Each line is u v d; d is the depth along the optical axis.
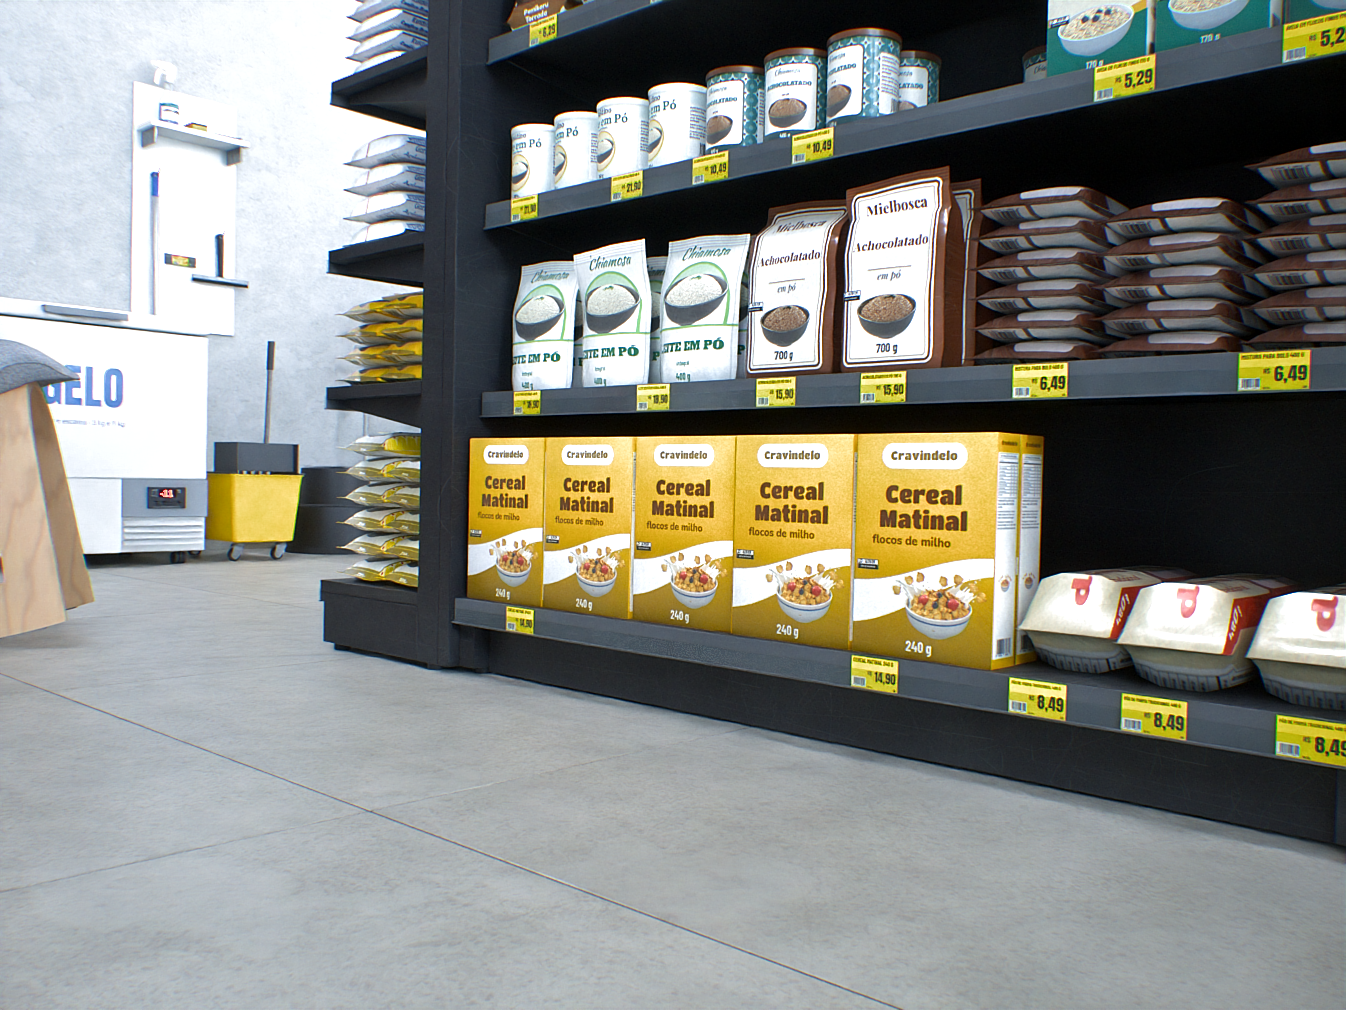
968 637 1.353
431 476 2.022
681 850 1.073
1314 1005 0.778
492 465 1.951
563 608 1.832
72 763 1.337
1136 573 1.391
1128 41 1.278
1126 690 1.222
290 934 0.858
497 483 1.942
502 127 2.038
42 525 2.180
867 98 1.525
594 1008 0.750
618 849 1.072
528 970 0.805
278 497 4.398
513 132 1.992
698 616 1.646
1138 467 1.660
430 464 2.024
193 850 1.042
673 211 1.931
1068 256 1.352
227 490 4.291
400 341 2.224
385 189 2.183
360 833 1.102
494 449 1.947
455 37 1.973
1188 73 1.220
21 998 0.745
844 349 1.534
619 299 1.844
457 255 1.978
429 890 0.955
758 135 1.682
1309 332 1.183
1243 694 1.214
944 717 1.412
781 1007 0.757
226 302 4.911
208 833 1.092
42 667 1.967
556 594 1.843
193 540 4.145
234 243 4.944
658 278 1.920
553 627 1.821
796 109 1.599
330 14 5.234
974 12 1.787
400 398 2.138
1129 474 1.668
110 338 3.903
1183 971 0.829
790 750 1.484
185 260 4.774
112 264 4.584
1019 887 0.995
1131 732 1.206
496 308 2.042
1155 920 0.926
